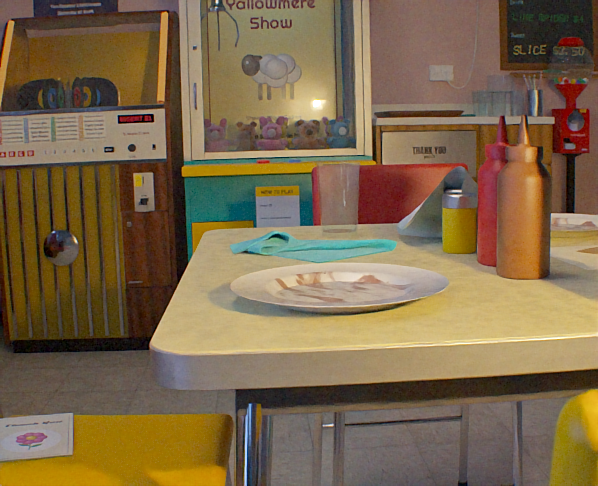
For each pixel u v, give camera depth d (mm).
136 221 3204
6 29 3285
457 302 800
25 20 3328
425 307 782
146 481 995
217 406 2632
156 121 3150
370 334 687
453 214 1087
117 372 3021
